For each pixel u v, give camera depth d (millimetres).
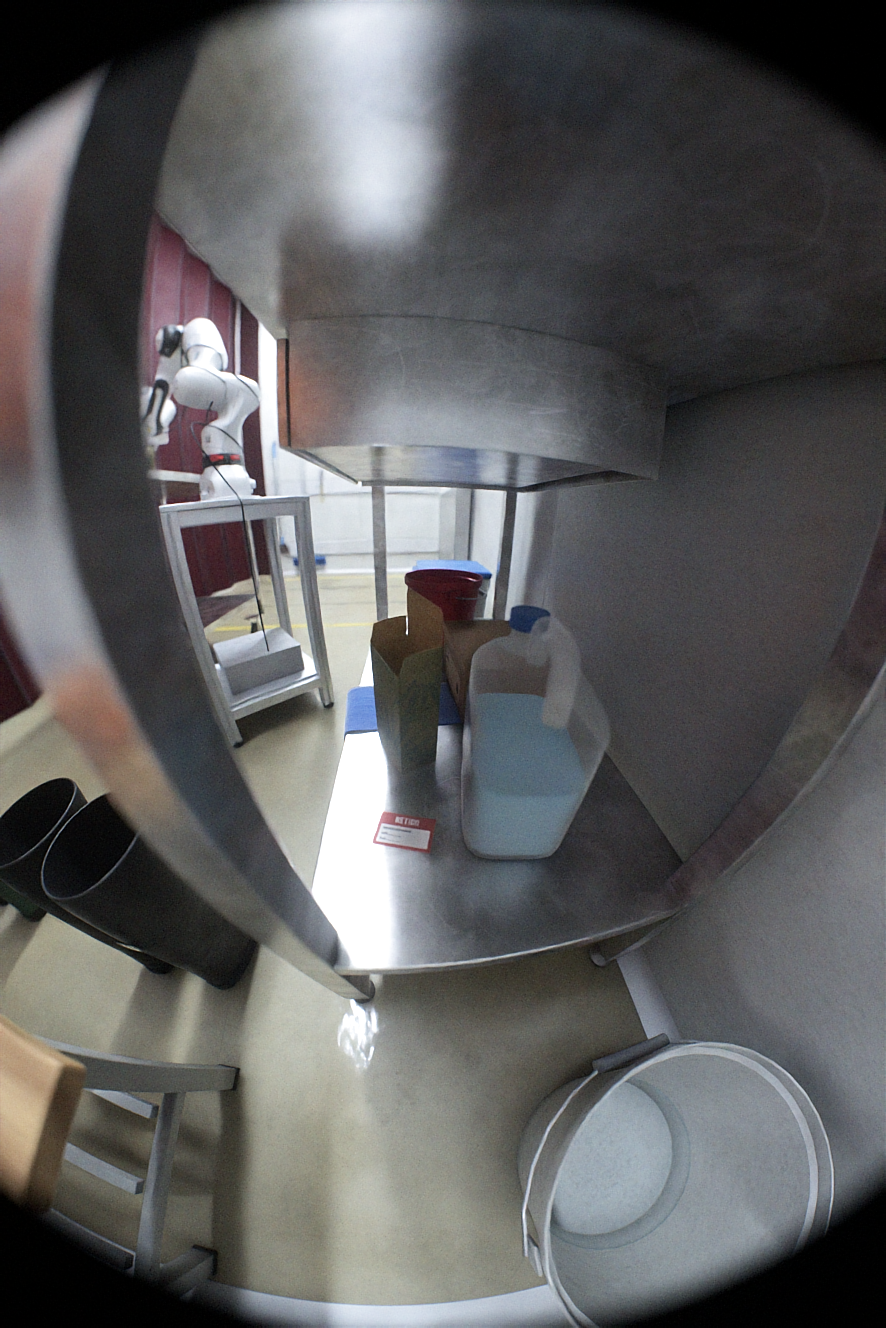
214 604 1464
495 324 209
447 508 2170
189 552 2124
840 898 134
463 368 229
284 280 136
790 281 65
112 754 73
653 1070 180
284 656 955
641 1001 322
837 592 171
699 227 62
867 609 113
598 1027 301
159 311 1139
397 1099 225
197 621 666
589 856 324
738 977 205
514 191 72
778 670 237
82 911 154
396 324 203
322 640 965
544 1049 284
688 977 274
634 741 480
